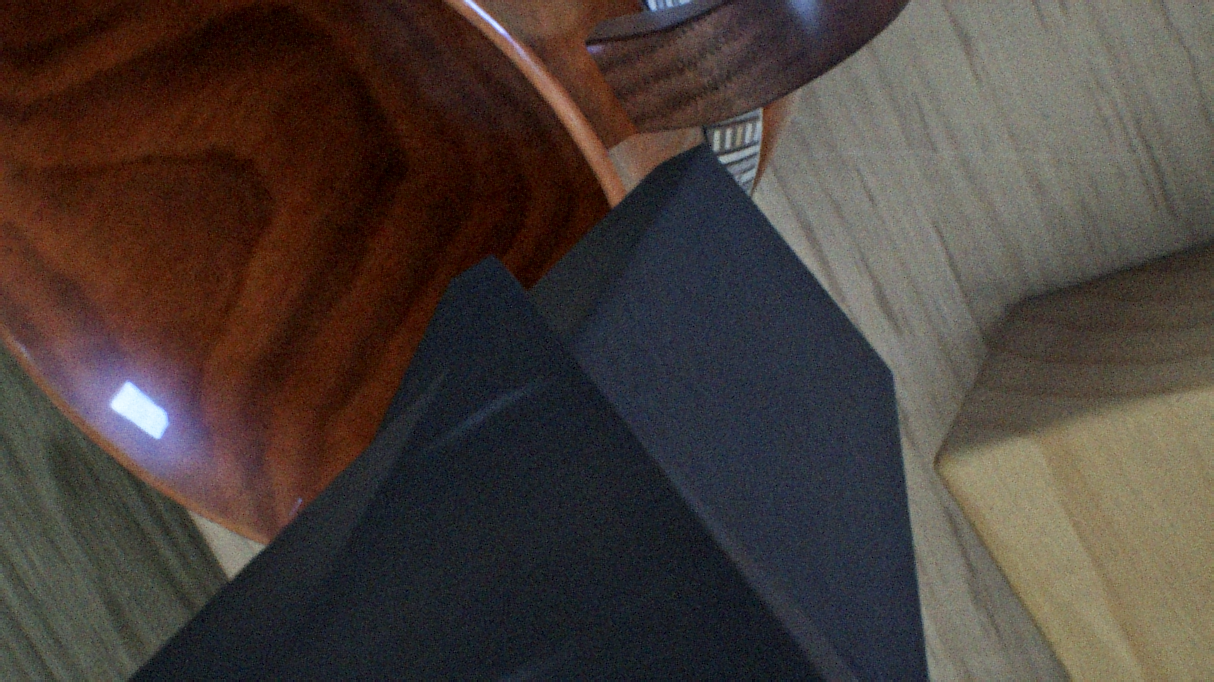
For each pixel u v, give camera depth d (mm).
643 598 51
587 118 267
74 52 312
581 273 77
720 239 81
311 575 66
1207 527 320
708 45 264
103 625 497
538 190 347
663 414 74
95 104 318
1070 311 342
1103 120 334
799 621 57
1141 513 322
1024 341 342
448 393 74
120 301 320
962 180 347
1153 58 327
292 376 326
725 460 76
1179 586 326
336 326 331
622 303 75
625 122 276
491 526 61
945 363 364
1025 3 329
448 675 54
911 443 373
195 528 518
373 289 336
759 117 305
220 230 331
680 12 266
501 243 342
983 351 360
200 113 332
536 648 52
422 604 59
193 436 319
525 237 342
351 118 347
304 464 319
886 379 88
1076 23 328
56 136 313
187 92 330
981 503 331
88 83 316
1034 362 336
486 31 264
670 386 75
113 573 500
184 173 329
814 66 264
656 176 83
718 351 78
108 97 320
